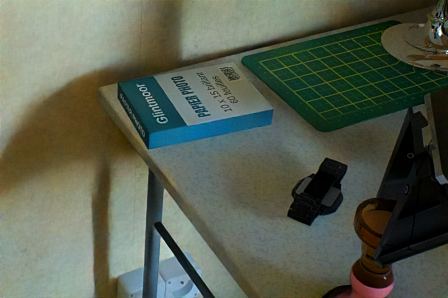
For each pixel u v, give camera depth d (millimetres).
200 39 1023
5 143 979
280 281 699
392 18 1116
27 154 1004
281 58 1019
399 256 578
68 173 1052
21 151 997
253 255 726
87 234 1132
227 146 865
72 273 1164
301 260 721
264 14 1047
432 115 561
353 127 895
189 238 1237
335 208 766
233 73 948
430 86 963
